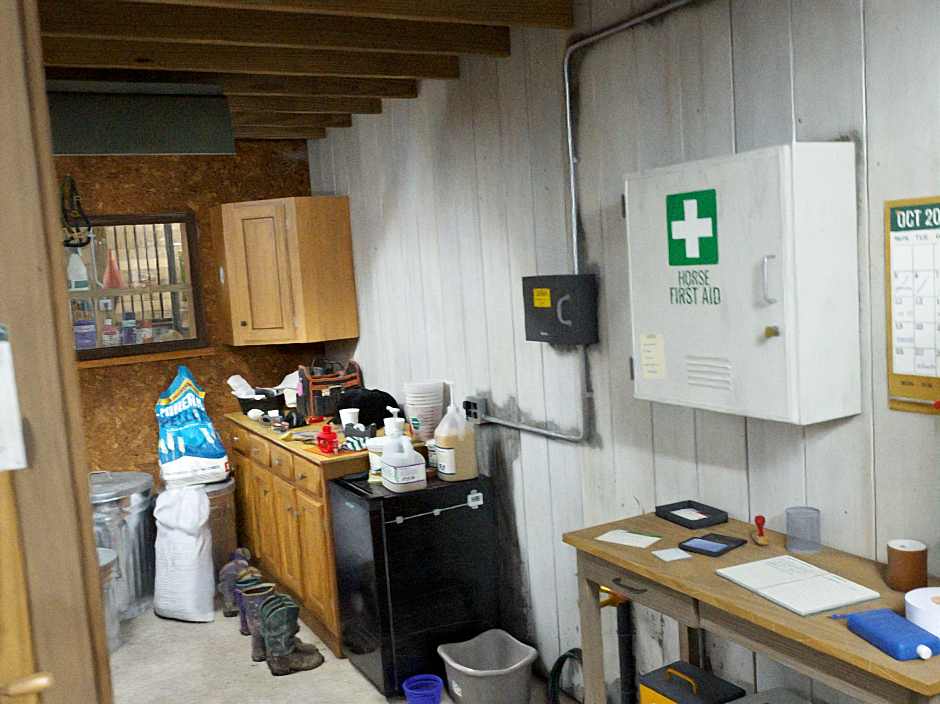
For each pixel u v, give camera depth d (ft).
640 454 9.558
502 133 11.287
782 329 6.740
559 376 10.752
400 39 10.226
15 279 4.841
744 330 7.077
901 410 6.717
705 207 7.304
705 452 8.673
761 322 6.914
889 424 6.860
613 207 9.508
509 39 10.880
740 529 8.081
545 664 11.765
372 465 12.315
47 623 5.012
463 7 9.117
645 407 9.400
